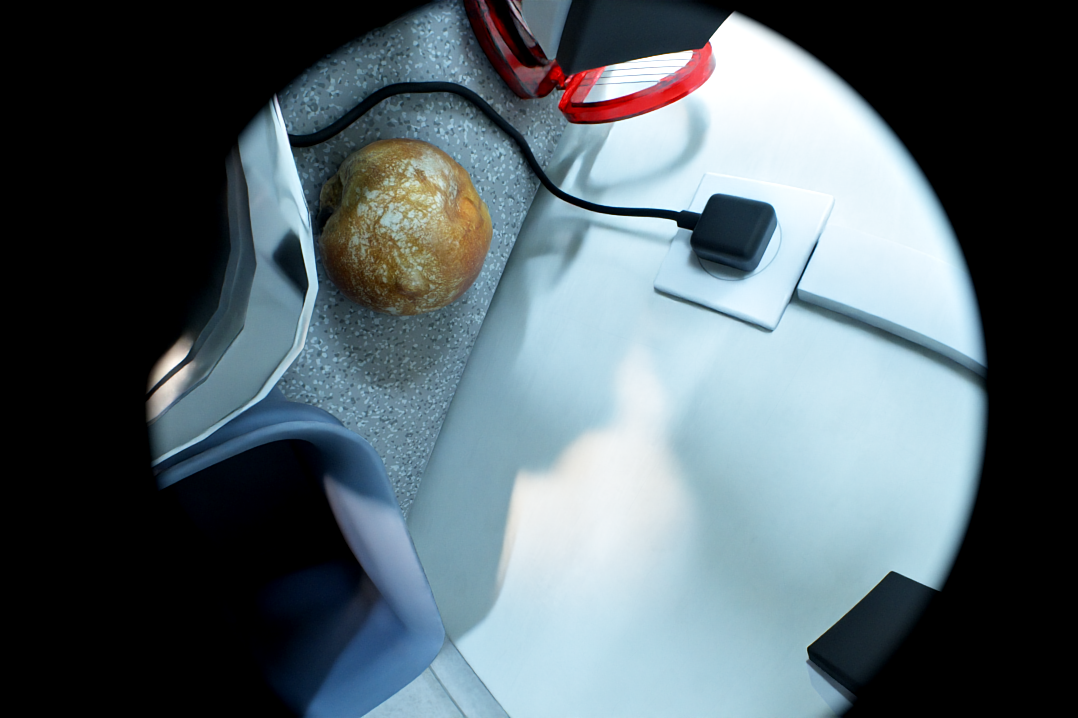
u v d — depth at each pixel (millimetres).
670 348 241
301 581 233
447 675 303
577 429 278
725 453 215
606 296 274
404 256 178
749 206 186
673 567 226
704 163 237
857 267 166
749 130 220
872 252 162
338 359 232
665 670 221
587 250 288
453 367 304
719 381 221
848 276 168
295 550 251
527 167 267
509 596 302
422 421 306
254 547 235
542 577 284
